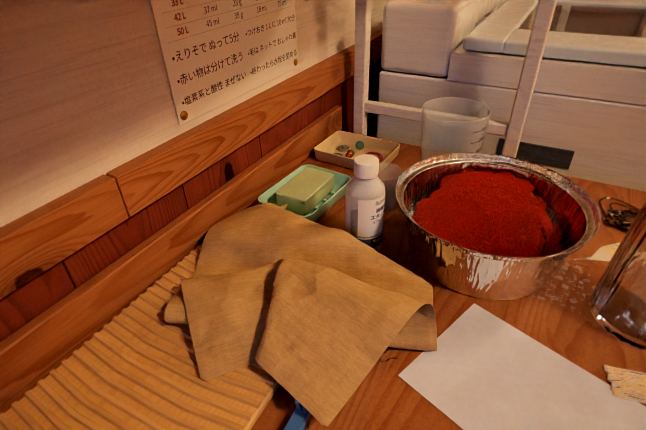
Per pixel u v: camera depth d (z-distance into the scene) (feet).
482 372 1.240
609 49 2.043
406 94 2.619
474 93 2.413
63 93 1.193
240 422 1.097
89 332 1.393
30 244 1.164
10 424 1.103
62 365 1.255
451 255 1.405
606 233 1.761
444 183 1.830
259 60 1.901
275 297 1.278
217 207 1.806
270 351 1.177
